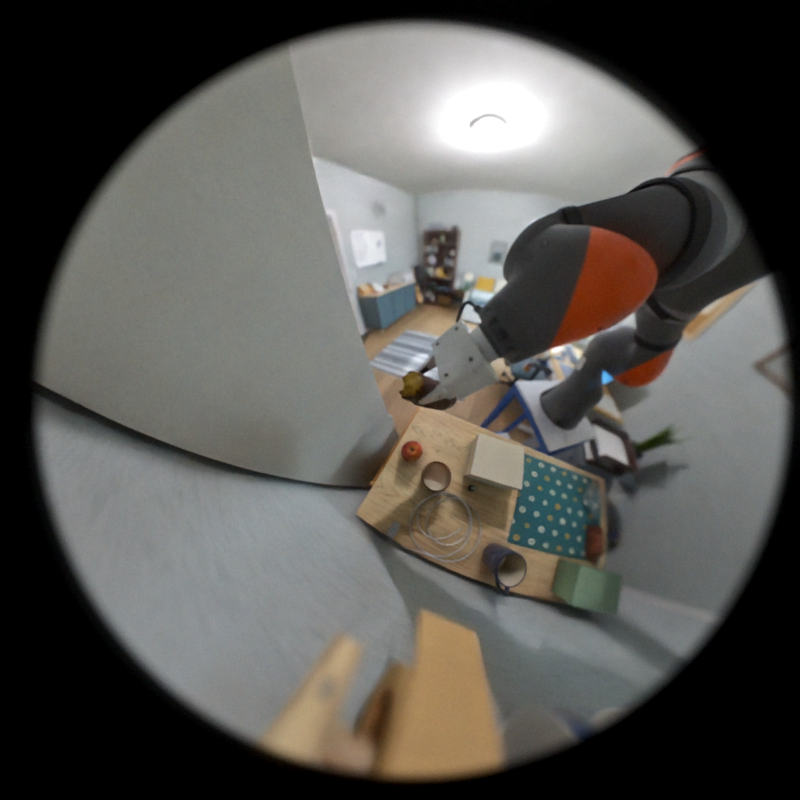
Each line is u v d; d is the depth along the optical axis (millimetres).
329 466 407
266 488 192
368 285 2098
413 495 372
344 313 267
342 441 433
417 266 2927
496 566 189
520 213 1336
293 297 164
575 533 234
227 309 95
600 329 82
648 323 111
